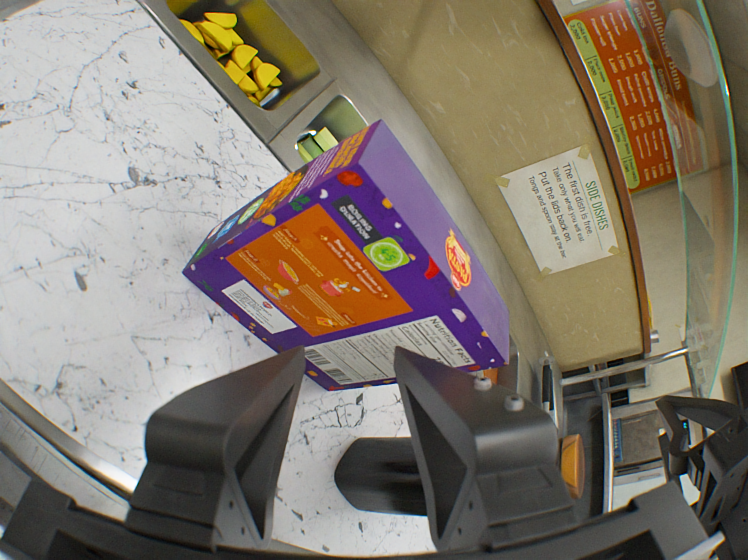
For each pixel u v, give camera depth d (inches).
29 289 4.63
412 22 18.13
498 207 26.12
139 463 5.50
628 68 73.76
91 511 1.98
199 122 8.78
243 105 10.21
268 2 12.58
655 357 30.20
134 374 6.05
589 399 72.72
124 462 5.26
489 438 2.68
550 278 29.55
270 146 10.81
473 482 2.65
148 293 6.76
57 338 4.93
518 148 22.38
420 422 4.47
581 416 71.32
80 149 5.90
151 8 7.72
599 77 79.34
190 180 8.24
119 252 6.40
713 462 3.89
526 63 18.14
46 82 5.11
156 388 6.35
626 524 1.97
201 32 11.50
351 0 17.75
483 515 2.33
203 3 11.17
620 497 139.16
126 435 5.50
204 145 8.79
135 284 6.56
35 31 4.61
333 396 10.20
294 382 4.91
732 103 62.90
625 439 139.85
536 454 2.64
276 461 3.99
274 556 2.06
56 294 5.09
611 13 64.41
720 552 3.37
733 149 9.13
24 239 4.67
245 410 3.03
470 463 2.72
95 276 5.86
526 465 2.64
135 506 2.05
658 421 132.93
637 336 31.60
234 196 9.27
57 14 5.09
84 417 4.93
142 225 6.97
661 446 7.90
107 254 6.17
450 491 3.67
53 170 5.32
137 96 7.26
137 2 7.41
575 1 66.15
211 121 9.13
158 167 7.54
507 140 22.21
